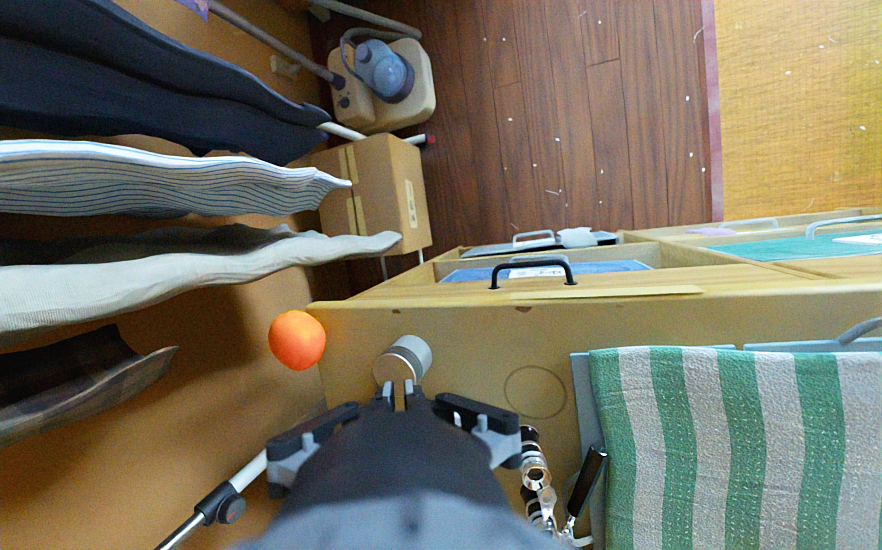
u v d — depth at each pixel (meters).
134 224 0.572
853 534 0.198
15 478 0.397
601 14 0.822
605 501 0.268
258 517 0.607
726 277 0.286
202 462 0.646
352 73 0.794
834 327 0.191
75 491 0.453
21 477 0.402
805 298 0.195
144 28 0.212
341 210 0.884
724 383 0.215
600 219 0.924
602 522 0.276
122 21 0.199
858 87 0.648
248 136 0.382
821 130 0.688
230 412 0.723
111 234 0.535
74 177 0.188
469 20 0.962
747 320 0.211
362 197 0.849
